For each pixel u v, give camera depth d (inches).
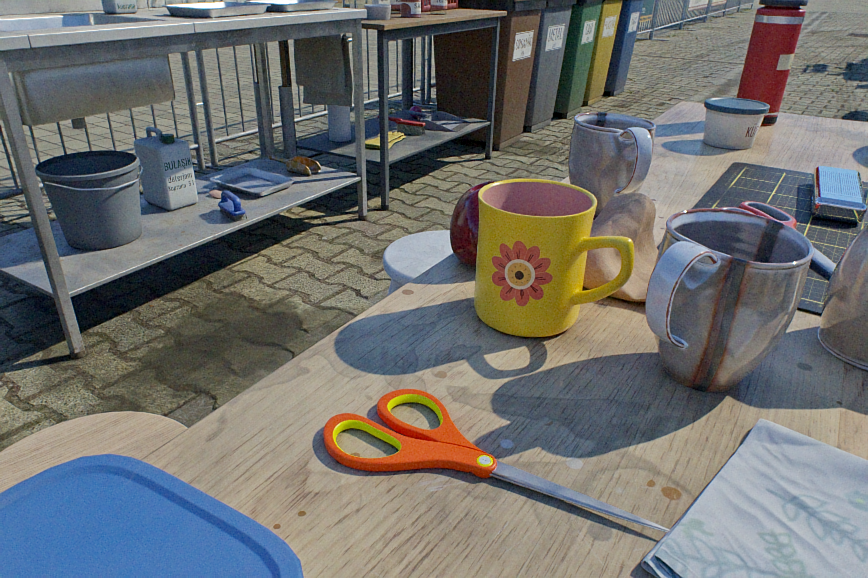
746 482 13.61
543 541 12.35
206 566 8.54
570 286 18.43
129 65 71.51
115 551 8.74
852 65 303.45
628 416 15.83
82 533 9.00
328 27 91.69
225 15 78.91
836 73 278.82
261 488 13.47
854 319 17.49
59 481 9.88
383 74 105.22
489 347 18.57
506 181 19.84
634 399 16.45
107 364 70.60
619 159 25.88
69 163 81.42
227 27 76.13
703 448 14.82
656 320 14.89
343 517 12.81
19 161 60.89
